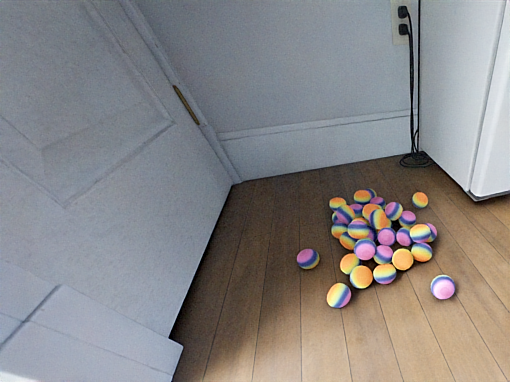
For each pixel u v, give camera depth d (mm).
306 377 385
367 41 753
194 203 612
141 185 463
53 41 374
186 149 641
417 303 480
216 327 457
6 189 274
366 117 894
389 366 394
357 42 747
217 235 665
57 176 337
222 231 677
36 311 256
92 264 341
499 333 428
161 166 531
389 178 877
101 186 385
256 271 560
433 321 450
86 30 439
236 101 750
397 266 523
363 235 543
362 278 481
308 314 470
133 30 560
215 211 700
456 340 422
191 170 637
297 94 788
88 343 293
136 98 516
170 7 587
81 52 417
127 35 535
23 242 276
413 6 731
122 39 517
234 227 689
